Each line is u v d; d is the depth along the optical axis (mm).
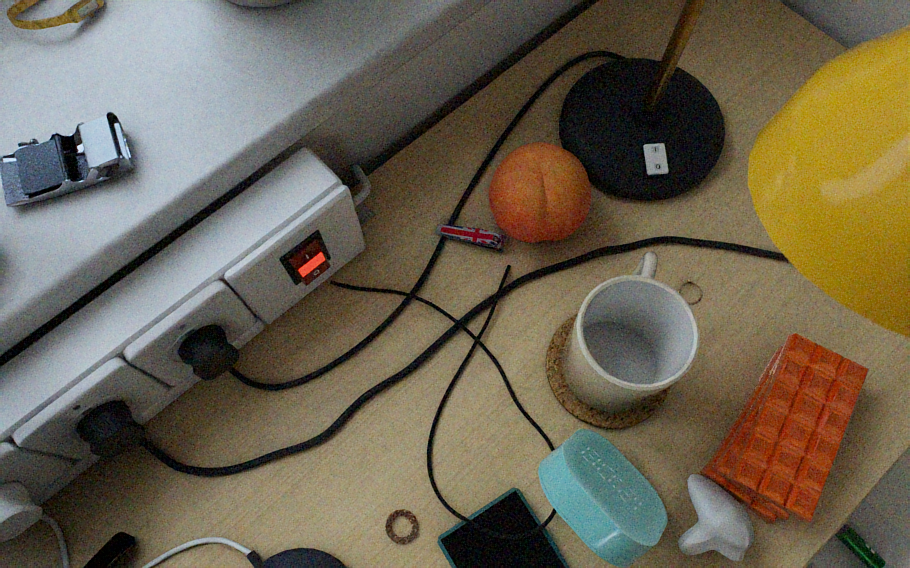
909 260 215
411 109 631
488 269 579
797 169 241
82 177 460
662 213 595
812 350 512
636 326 538
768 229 255
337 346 557
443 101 663
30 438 437
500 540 491
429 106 651
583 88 619
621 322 546
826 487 509
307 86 487
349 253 569
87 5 505
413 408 537
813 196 234
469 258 583
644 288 478
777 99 636
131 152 469
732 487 500
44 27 498
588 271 577
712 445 522
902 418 527
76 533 507
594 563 493
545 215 530
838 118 232
